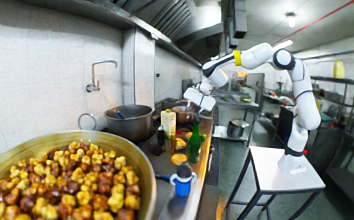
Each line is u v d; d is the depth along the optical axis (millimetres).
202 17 1344
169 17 1126
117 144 475
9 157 135
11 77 197
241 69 8408
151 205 199
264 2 1849
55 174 228
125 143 460
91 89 694
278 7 1801
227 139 2462
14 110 228
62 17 374
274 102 2782
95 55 721
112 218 180
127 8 661
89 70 699
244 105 1987
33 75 316
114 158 448
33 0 158
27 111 302
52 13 302
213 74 658
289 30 2714
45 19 279
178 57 2557
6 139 179
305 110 379
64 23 406
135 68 1008
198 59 3763
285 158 499
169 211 356
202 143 859
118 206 224
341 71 739
